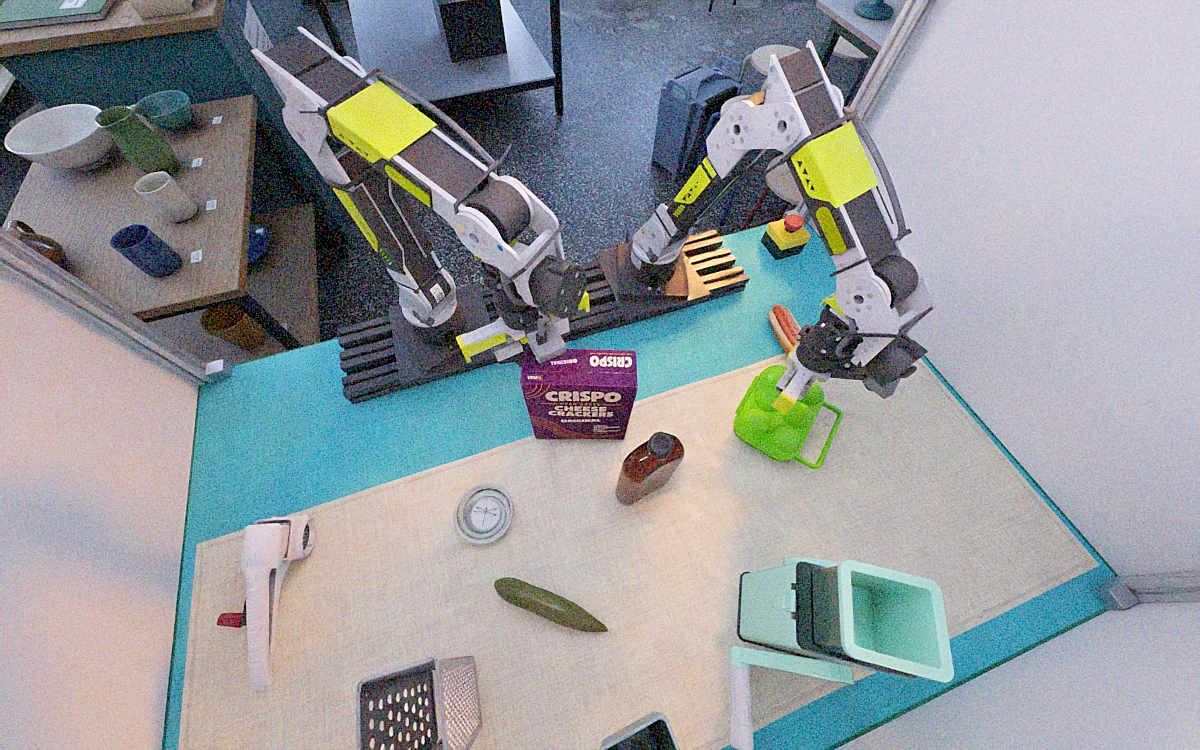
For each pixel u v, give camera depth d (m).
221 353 1.411
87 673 0.497
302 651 0.604
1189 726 0.369
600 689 0.582
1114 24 0.501
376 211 0.550
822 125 0.451
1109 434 0.613
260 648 0.553
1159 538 0.594
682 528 0.685
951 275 0.754
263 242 1.642
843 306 0.500
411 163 0.417
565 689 0.582
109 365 0.643
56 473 0.529
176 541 0.665
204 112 1.401
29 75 1.283
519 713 0.569
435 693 0.580
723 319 0.890
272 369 0.832
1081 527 0.679
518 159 2.432
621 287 0.854
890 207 0.824
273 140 1.566
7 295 0.535
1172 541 0.583
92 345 0.626
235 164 1.267
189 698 0.578
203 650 0.604
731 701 0.527
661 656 0.600
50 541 0.501
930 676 0.376
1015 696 0.510
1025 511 0.697
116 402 0.636
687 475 0.727
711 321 0.888
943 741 0.480
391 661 0.598
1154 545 0.602
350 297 1.939
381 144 0.410
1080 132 0.553
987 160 0.656
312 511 0.698
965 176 0.690
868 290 0.463
